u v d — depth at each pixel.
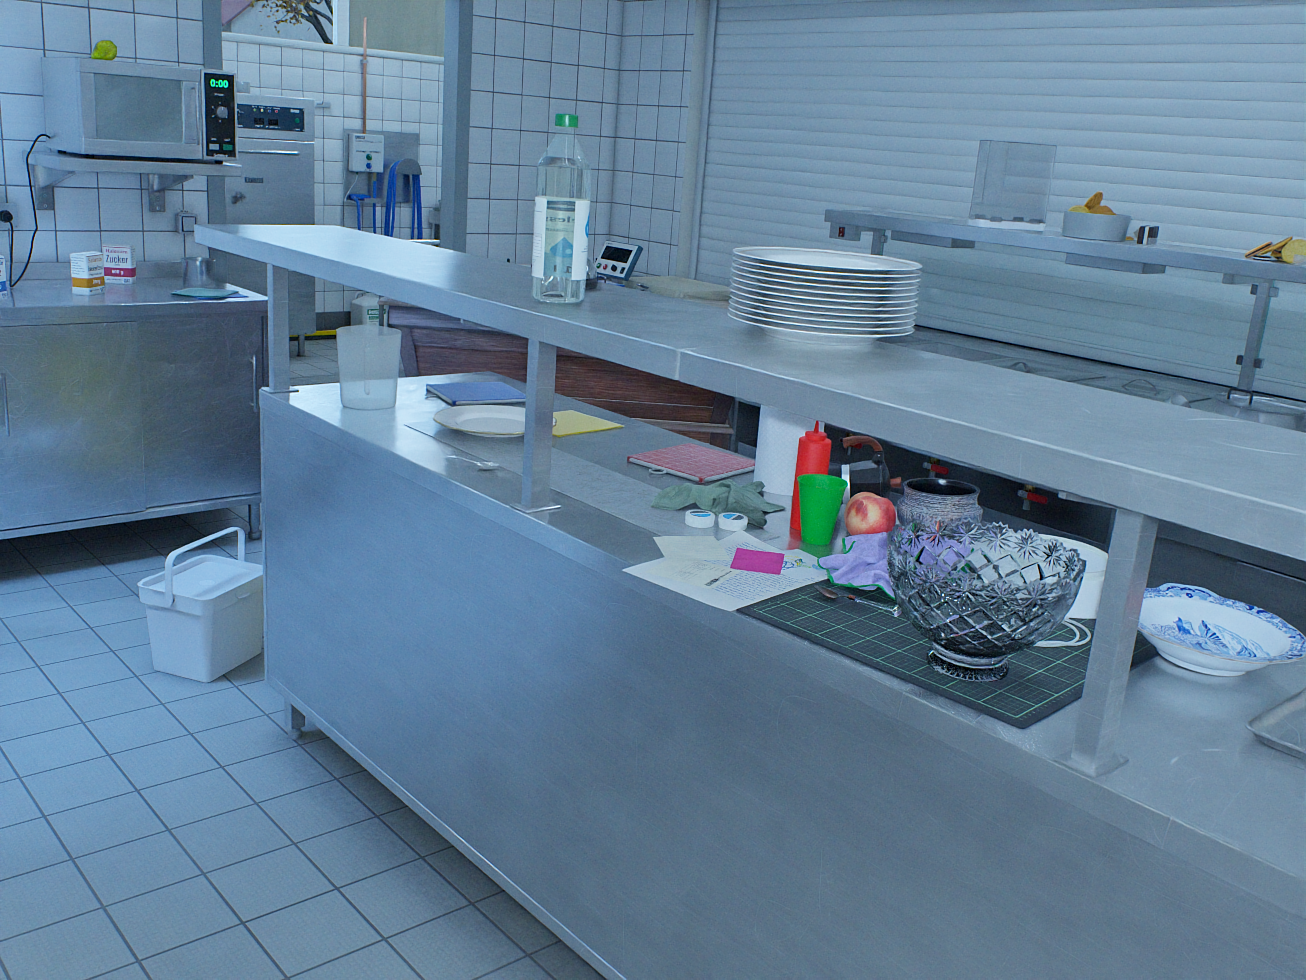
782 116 5.131
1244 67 3.699
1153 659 1.651
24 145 4.194
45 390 3.865
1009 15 4.272
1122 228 3.716
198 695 3.289
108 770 2.888
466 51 5.186
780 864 1.708
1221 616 1.728
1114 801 1.294
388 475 2.435
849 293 1.608
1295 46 3.583
